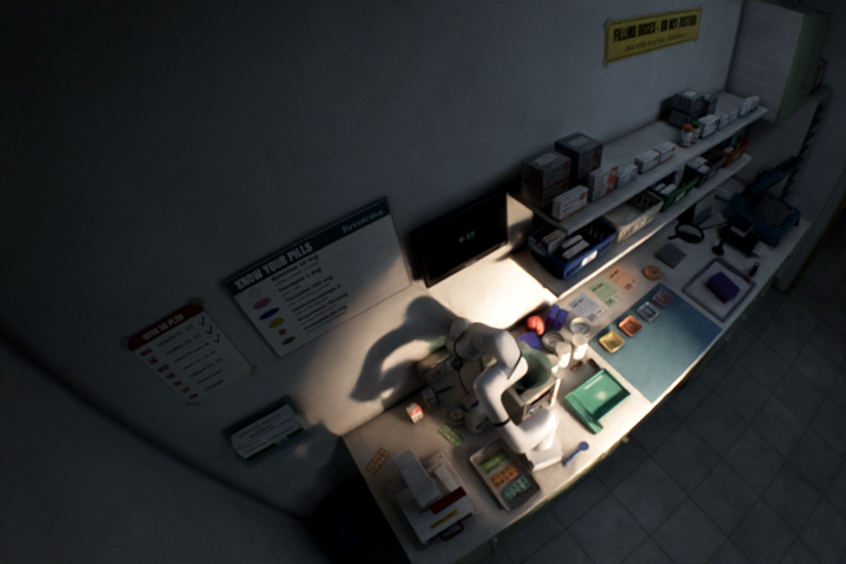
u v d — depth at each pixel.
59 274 0.582
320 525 1.929
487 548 1.523
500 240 1.152
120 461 0.727
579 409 1.345
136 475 0.750
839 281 2.352
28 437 0.477
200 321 0.828
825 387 1.870
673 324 1.496
